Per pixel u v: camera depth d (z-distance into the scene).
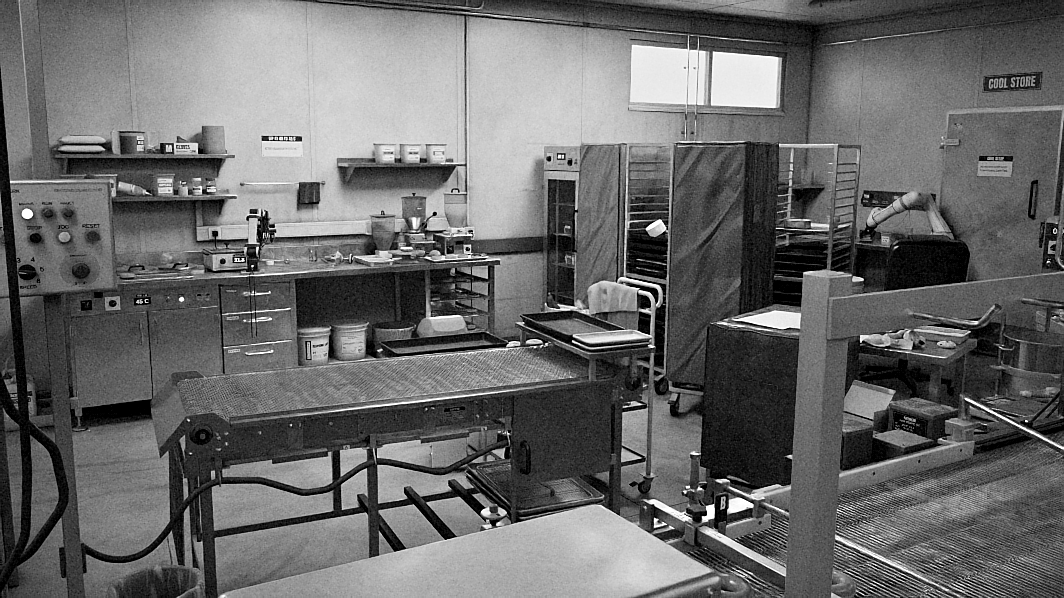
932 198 7.775
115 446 5.200
